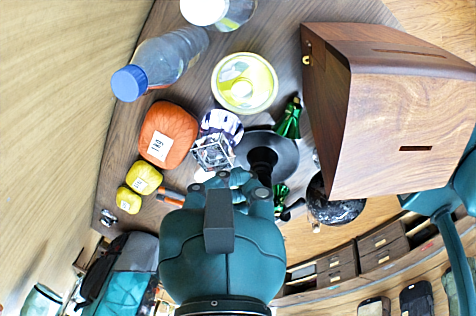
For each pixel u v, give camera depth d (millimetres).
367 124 129
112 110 478
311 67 252
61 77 216
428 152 126
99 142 508
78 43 210
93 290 638
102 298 549
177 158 442
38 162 249
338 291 1703
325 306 1776
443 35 665
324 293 1768
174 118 392
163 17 333
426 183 143
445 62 97
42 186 290
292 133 355
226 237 93
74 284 1448
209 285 96
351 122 131
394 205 1435
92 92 325
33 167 239
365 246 1576
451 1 532
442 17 614
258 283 101
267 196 192
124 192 611
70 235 634
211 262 99
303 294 1834
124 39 321
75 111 300
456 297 494
